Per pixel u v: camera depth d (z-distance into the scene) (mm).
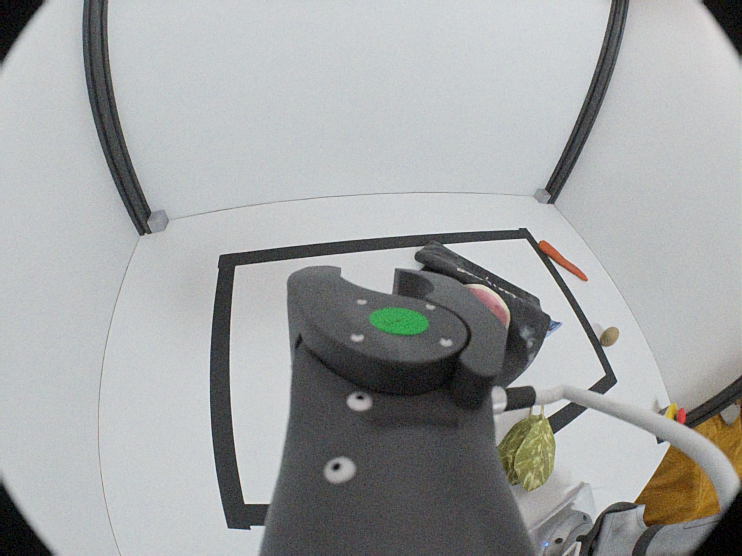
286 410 306
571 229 670
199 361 324
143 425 237
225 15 230
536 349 354
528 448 254
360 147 517
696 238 259
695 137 185
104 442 189
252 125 415
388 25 320
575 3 232
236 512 200
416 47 363
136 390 266
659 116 273
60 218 187
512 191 716
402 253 506
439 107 475
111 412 226
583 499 204
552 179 690
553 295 485
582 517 173
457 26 329
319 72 371
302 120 438
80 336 224
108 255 332
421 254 452
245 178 497
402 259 496
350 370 67
